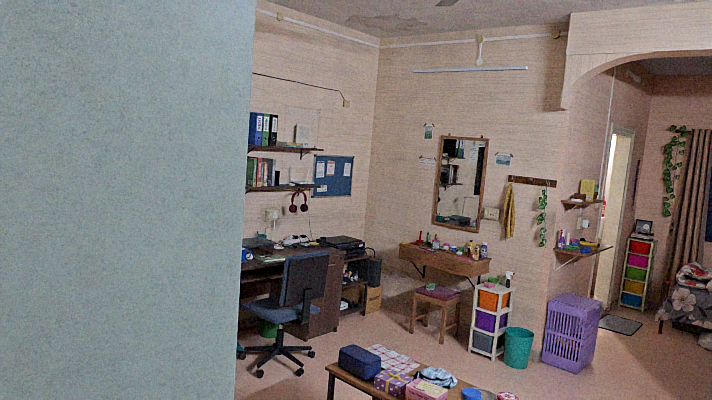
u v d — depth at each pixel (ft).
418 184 16.238
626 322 17.781
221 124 2.328
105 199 1.980
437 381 8.028
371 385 7.978
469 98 14.907
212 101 2.276
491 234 14.568
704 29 10.320
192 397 2.414
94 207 1.953
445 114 15.478
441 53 15.503
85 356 2.003
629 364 14.148
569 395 12.015
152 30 2.025
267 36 13.637
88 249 1.957
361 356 8.228
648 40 11.032
